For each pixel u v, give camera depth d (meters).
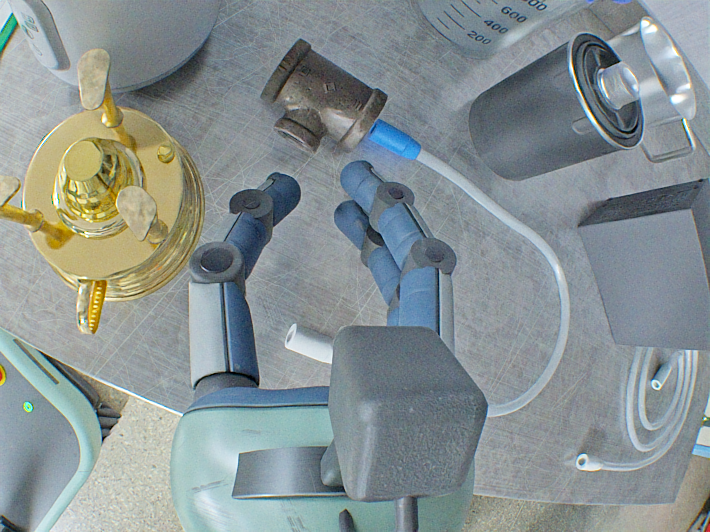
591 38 0.213
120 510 0.967
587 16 0.398
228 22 0.264
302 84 0.236
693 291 0.255
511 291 0.322
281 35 0.276
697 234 0.235
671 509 1.862
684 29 0.342
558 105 0.219
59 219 0.162
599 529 1.567
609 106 0.210
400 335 0.068
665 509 1.826
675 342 0.289
